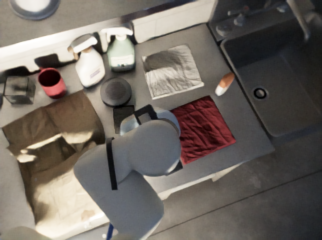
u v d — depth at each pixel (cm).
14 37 69.7
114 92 112.4
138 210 38.8
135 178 40.3
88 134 103.1
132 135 39.3
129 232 39.0
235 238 181.5
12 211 99.6
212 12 122.2
